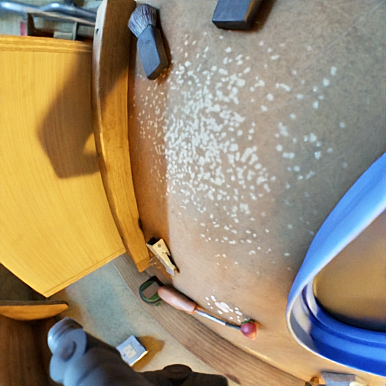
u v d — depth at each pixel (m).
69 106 0.106
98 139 0.131
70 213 0.153
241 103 0.061
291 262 0.070
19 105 0.058
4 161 0.063
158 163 0.128
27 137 0.079
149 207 0.176
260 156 0.066
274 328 0.099
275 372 0.125
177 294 0.231
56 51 0.060
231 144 0.074
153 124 0.113
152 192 0.155
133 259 0.242
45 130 0.094
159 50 0.068
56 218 0.135
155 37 0.064
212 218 0.105
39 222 0.114
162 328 0.273
